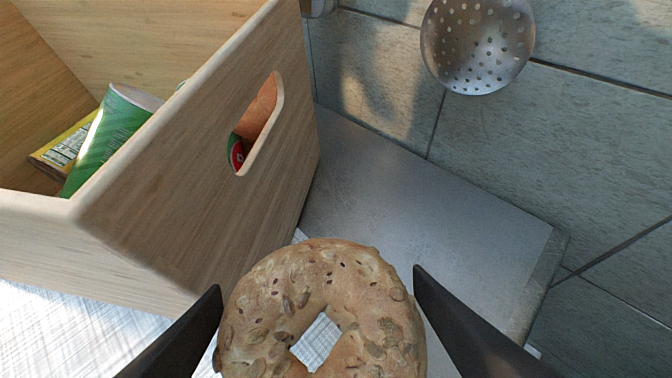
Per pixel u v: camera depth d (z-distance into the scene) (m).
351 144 0.443
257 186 0.222
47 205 0.094
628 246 0.308
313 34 0.446
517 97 0.292
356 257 0.130
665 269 0.296
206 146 0.153
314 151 0.381
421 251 0.321
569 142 0.285
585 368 0.489
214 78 0.153
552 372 0.064
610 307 0.374
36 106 0.350
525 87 0.281
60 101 0.374
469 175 0.402
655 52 0.207
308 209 0.367
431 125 0.394
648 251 0.297
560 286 0.413
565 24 0.232
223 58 0.159
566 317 0.444
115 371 0.259
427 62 0.291
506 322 0.270
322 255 0.130
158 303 0.209
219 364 0.109
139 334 0.279
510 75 0.245
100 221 0.100
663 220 0.271
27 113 0.342
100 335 0.280
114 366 0.262
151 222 0.122
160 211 0.127
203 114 0.147
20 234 0.120
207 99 0.149
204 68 0.149
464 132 0.363
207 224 0.163
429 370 0.248
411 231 0.338
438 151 0.415
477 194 0.368
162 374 0.081
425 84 0.360
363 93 0.450
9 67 0.321
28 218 0.098
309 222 0.354
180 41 0.312
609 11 0.210
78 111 0.397
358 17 0.368
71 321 0.290
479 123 0.341
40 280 0.249
